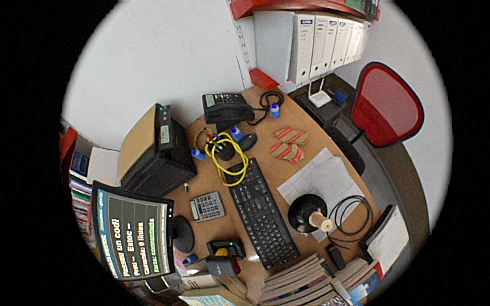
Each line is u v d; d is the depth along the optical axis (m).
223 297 0.132
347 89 0.963
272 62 0.448
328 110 0.876
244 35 0.416
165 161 0.322
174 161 0.371
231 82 0.614
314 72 0.468
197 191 0.464
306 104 0.935
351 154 0.662
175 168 0.366
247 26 0.380
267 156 0.478
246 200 0.402
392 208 0.220
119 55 0.153
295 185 0.410
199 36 0.326
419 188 0.316
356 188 0.347
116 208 0.139
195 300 0.109
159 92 0.413
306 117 0.521
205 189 0.462
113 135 0.340
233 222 0.389
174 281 0.621
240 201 0.397
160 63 0.318
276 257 0.286
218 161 0.507
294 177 0.423
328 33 0.293
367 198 0.316
